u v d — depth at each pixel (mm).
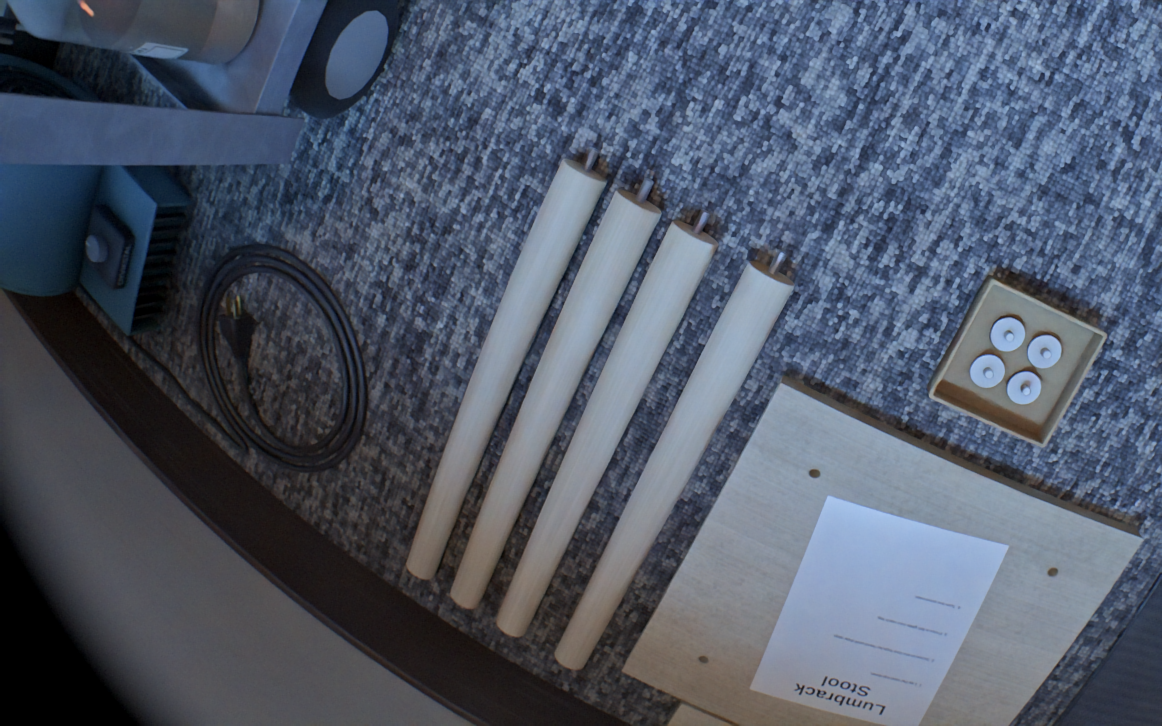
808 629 610
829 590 613
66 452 458
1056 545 616
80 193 544
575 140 662
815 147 662
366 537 636
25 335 528
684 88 665
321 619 528
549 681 627
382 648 539
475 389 616
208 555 502
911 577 614
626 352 617
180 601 426
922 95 665
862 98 665
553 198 625
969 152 662
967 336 649
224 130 430
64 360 545
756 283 619
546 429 618
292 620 506
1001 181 661
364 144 661
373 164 660
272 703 401
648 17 669
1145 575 637
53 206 509
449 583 634
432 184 659
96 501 442
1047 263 656
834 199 659
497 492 612
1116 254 657
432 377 648
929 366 651
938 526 618
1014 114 664
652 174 661
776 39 668
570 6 669
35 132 265
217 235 655
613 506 641
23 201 476
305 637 498
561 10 669
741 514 618
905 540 617
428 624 609
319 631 517
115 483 482
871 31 668
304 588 544
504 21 669
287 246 655
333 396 645
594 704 626
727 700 605
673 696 627
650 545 618
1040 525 618
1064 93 665
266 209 657
